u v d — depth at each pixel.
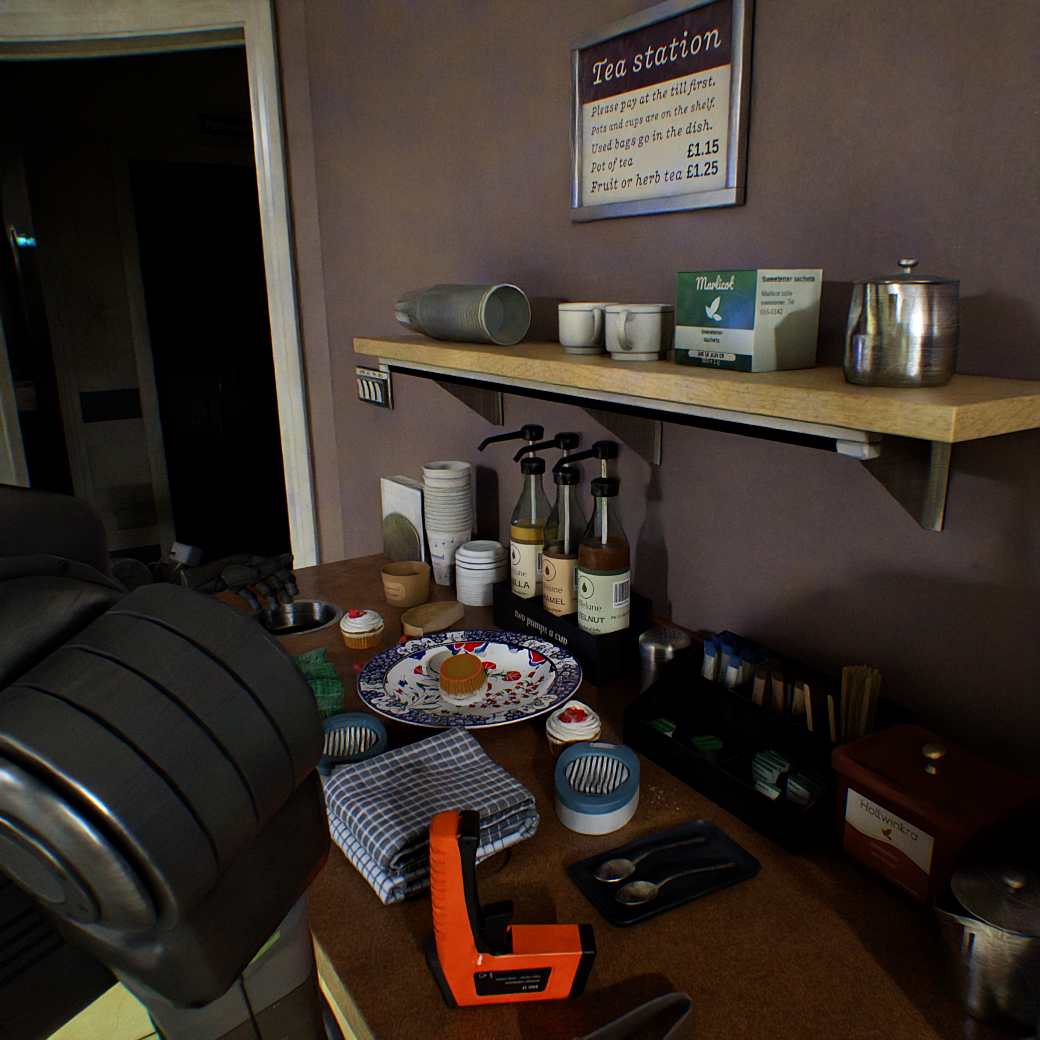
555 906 0.796
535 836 0.896
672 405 0.897
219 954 0.323
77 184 4.102
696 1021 0.669
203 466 7.269
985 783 0.792
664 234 1.158
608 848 0.876
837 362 0.965
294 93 2.089
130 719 0.277
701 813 0.932
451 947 0.661
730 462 1.124
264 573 1.143
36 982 0.379
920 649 0.936
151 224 7.325
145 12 2.113
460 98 1.524
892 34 0.850
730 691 1.023
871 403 0.690
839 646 1.026
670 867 0.843
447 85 1.553
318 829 0.365
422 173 1.681
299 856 0.356
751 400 0.793
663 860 0.853
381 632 1.378
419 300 1.419
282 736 0.312
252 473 6.981
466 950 0.663
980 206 0.806
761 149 1.004
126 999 1.833
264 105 2.099
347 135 1.939
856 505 0.975
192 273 7.589
